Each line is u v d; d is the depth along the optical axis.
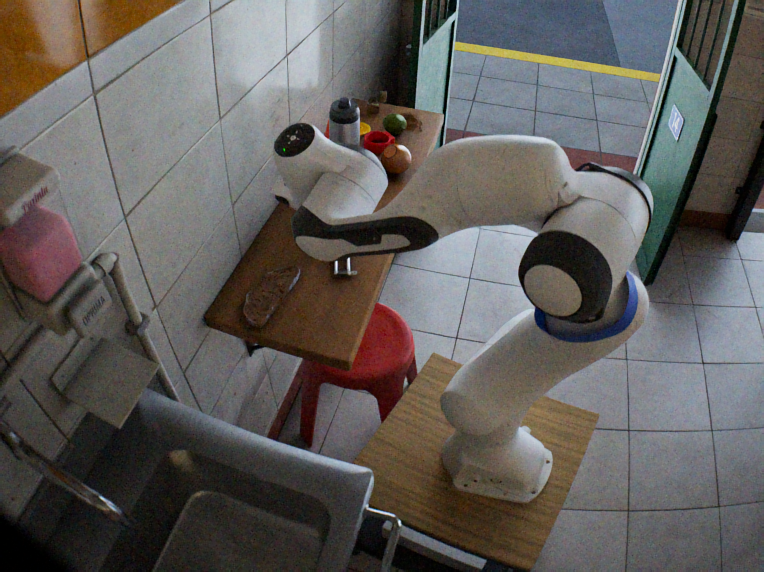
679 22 2.146
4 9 0.445
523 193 0.589
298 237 0.764
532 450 0.859
